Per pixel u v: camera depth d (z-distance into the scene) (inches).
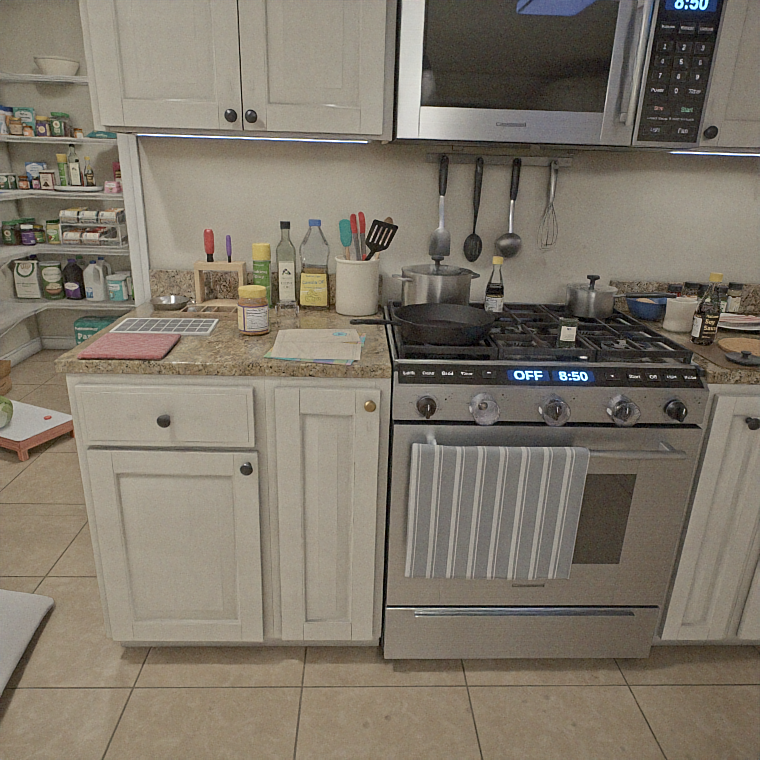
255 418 56.16
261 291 61.68
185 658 67.07
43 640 68.93
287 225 71.86
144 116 58.19
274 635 64.89
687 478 58.13
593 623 64.01
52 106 151.51
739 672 67.54
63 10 144.51
